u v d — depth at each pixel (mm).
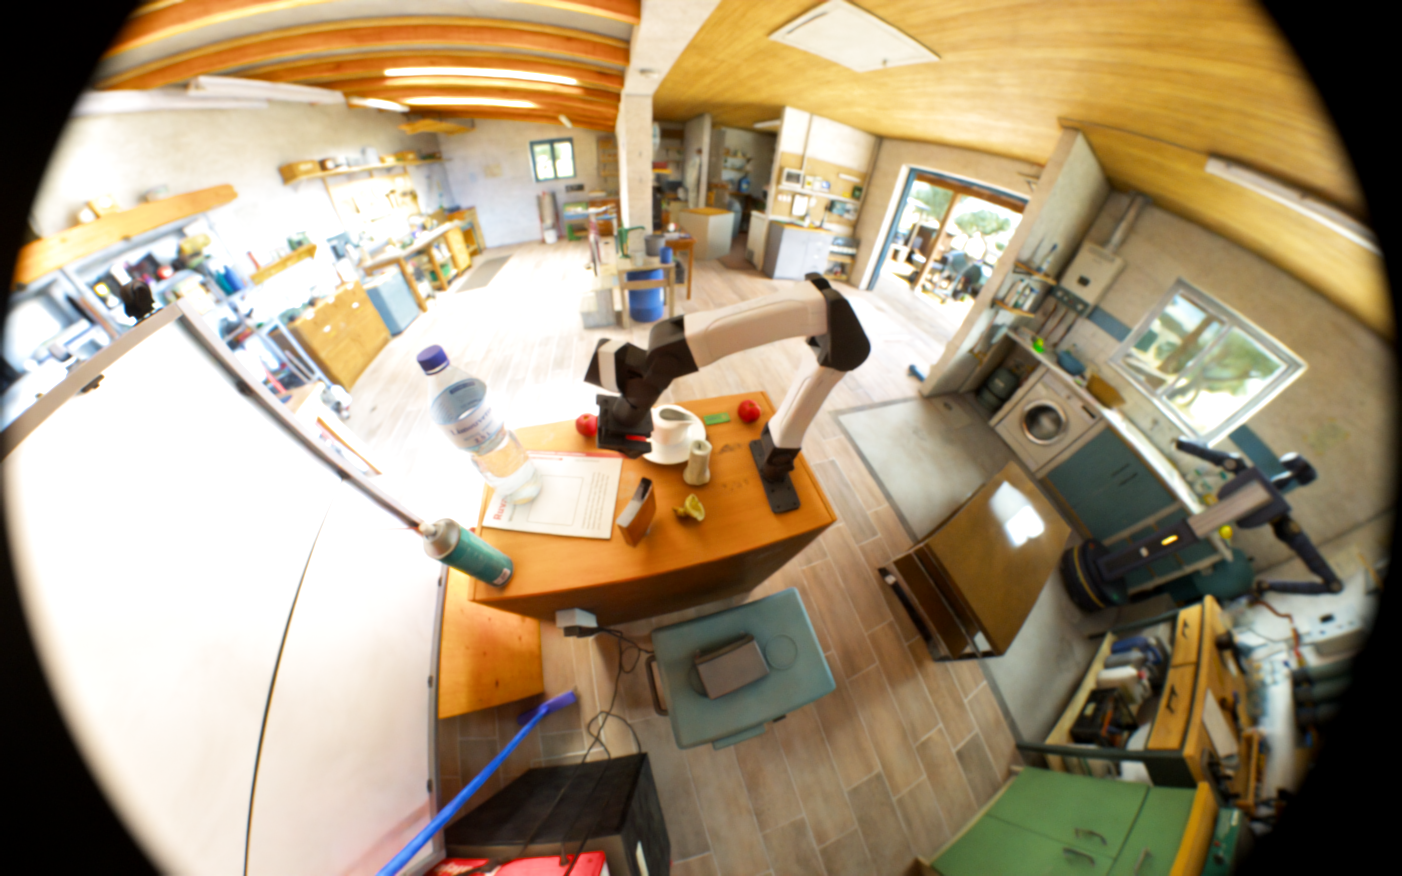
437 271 3293
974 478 1834
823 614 1219
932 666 1003
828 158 3159
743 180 5585
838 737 834
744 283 3920
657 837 461
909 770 695
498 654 717
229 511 146
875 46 871
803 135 2878
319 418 994
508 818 342
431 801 244
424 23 541
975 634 965
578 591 487
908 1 480
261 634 142
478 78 1390
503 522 523
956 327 4008
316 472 302
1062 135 768
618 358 374
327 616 250
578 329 2778
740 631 618
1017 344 2209
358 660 274
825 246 3840
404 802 201
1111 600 860
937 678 960
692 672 560
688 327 357
